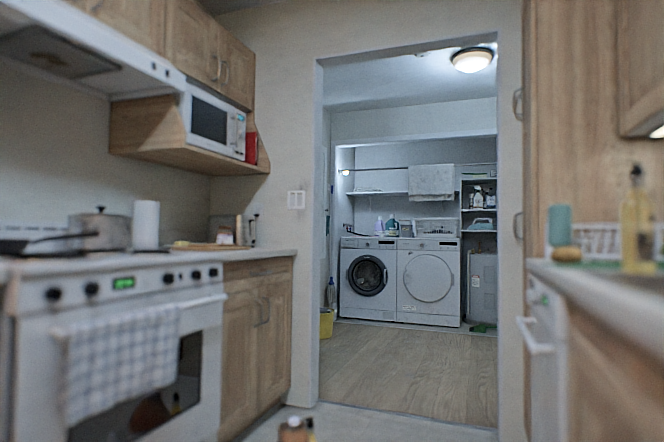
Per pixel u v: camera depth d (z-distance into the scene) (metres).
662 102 1.117
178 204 2.287
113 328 1.037
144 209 1.847
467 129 4.122
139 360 1.107
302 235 2.319
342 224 5.047
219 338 1.565
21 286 0.893
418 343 3.654
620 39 1.445
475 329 4.222
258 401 1.960
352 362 3.080
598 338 0.728
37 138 1.556
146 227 1.847
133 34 1.599
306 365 2.275
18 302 0.888
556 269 1.003
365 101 4.229
